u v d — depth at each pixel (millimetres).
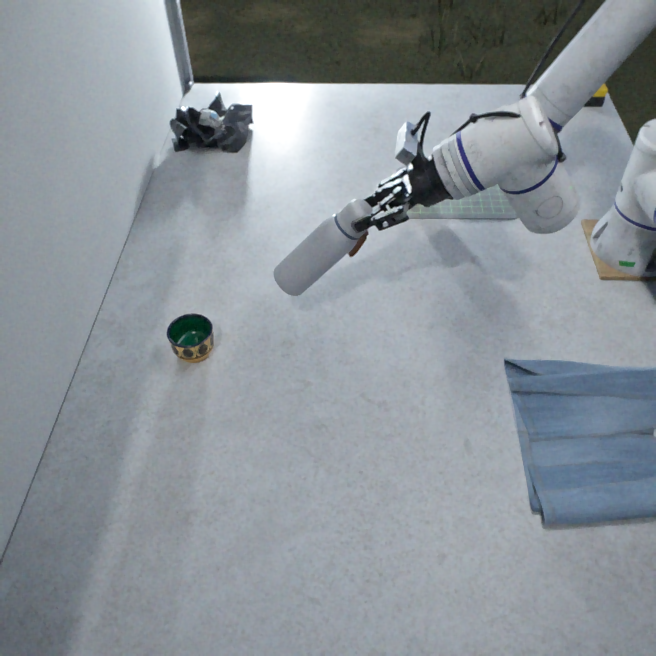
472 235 1555
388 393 1249
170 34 1889
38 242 1142
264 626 968
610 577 1005
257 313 1398
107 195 1448
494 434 1182
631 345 1316
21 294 1089
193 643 954
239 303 1419
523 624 962
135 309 1414
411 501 1097
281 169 1755
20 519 1091
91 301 1374
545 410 1209
